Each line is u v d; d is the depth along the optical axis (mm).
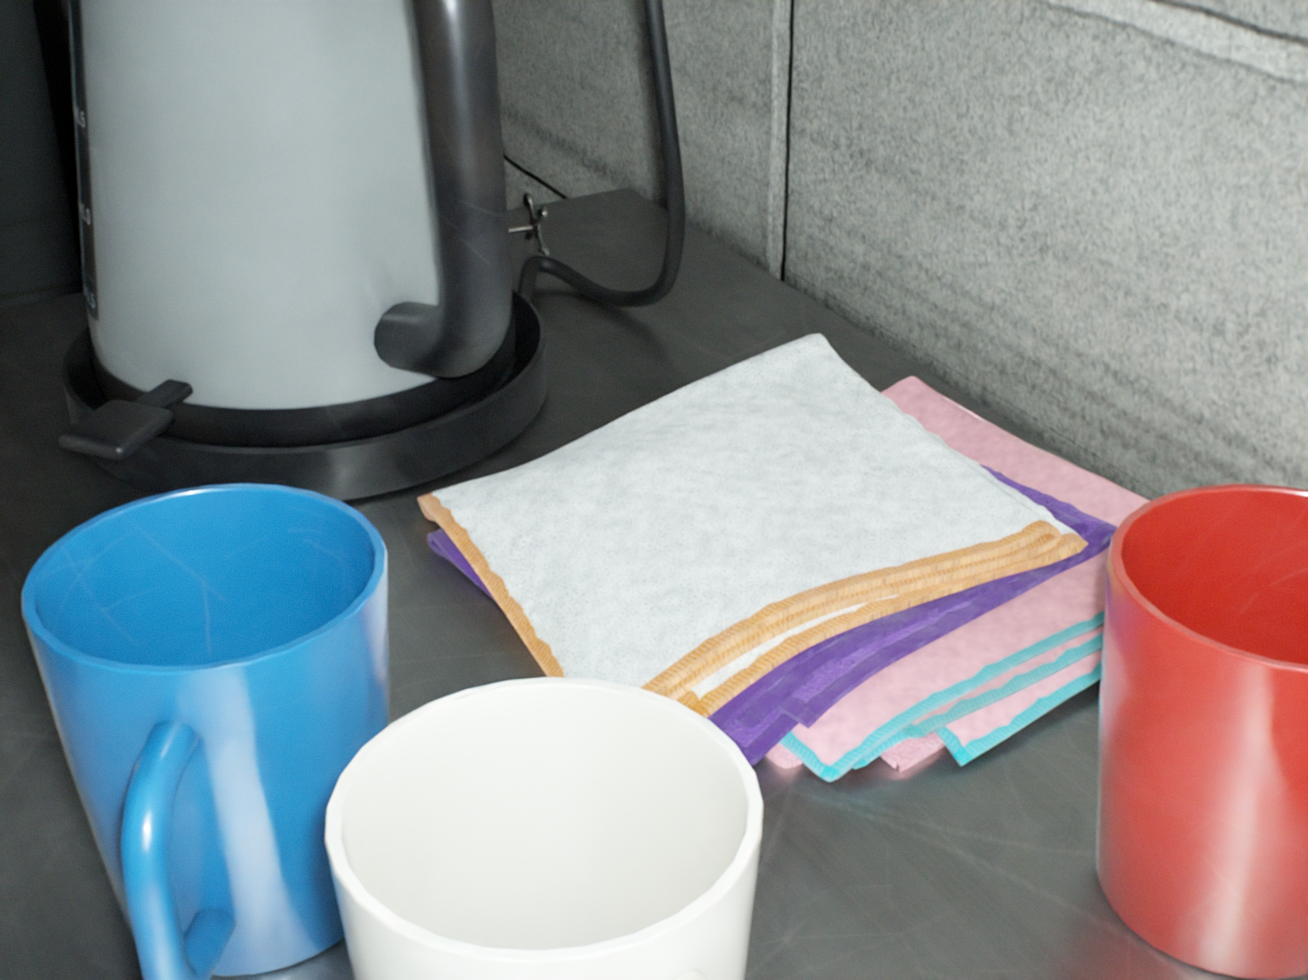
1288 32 518
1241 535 426
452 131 514
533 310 690
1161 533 419
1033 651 502
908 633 501
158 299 586
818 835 452
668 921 293
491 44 510
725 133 818
